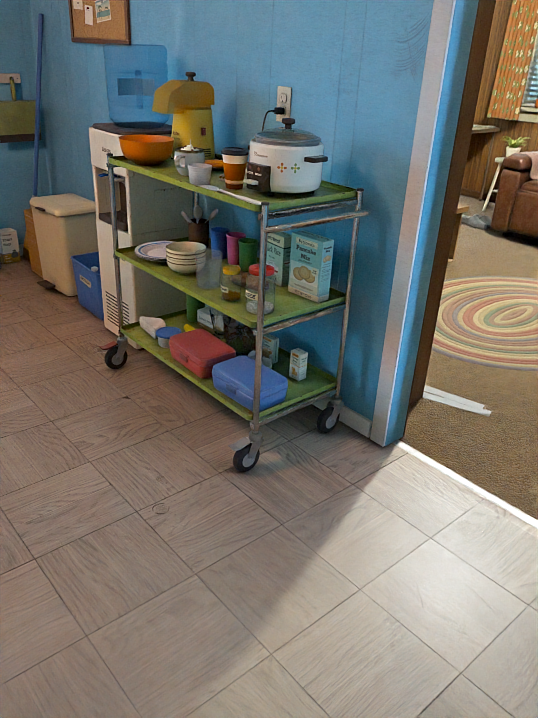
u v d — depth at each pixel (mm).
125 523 1763
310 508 1860
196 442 2139
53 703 1277
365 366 2143
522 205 4527
